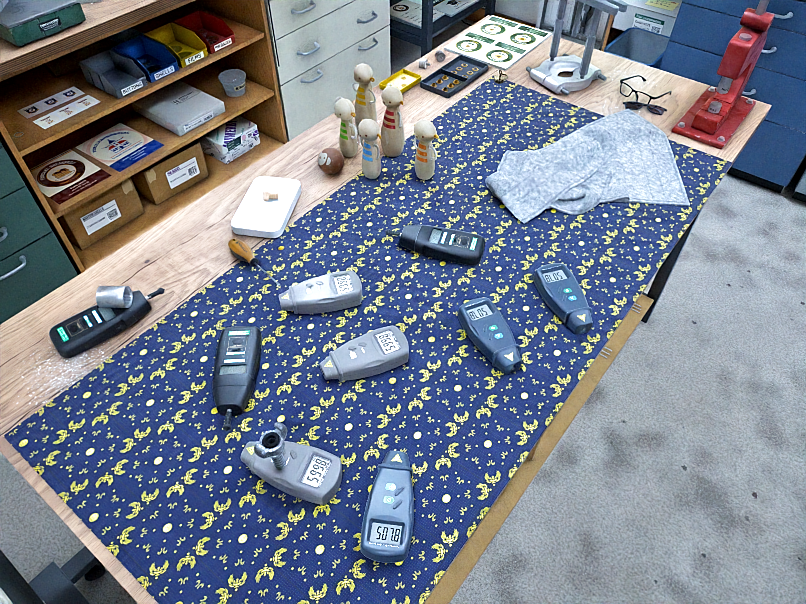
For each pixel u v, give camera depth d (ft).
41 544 5.635
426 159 4.438
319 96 9.521
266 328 3.638
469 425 3.199
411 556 2.754
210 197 4.469
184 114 8.078
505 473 3.020
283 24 8.265
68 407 3.276
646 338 7.231
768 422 6.475
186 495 2.947
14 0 6.073
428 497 2.938
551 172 4.414
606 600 5.307
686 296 7.677
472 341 3.538
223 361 3.344
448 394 3.327
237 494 2.950
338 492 2.956
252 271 3.955
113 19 6.335
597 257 4.036
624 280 3.896
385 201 4.427
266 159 4.781
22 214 6.606
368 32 9.735
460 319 3.605
